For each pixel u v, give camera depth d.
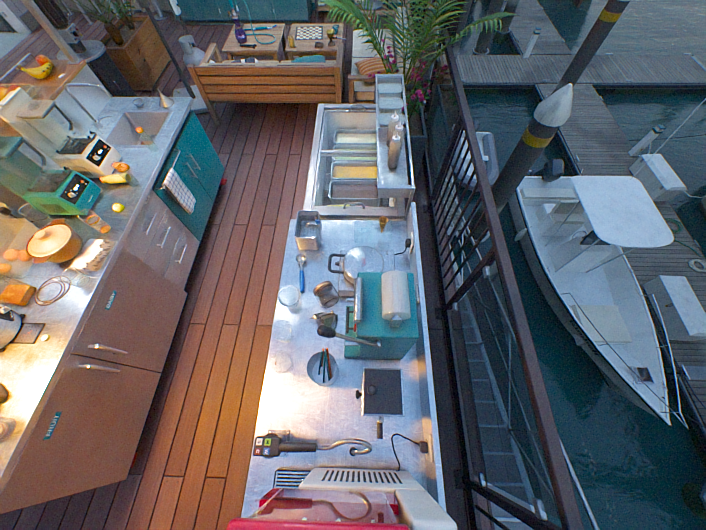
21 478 1.138
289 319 1.345
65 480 1.310
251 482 1.049
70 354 1.323
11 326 1.296
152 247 1.867
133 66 3.520
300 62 3.193
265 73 2.924
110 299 1.530
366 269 1.287
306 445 0.978
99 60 3.020
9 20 4.516
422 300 1.212
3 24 4.590
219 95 3.141
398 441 1.104
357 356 1.222
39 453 1.201
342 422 1.138
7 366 1.260
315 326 1.327
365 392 0.934
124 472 1.642
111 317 1.538
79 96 1.978
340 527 0.509
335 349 1.276
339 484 0.793
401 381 0.957
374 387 0.918
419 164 2.794
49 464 1.241
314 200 1.726
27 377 1.236
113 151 1.820
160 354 1.924
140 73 3.597
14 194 1.617
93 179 1.803
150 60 3.763
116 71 3.214
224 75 2.987
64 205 1.568
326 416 1.149
